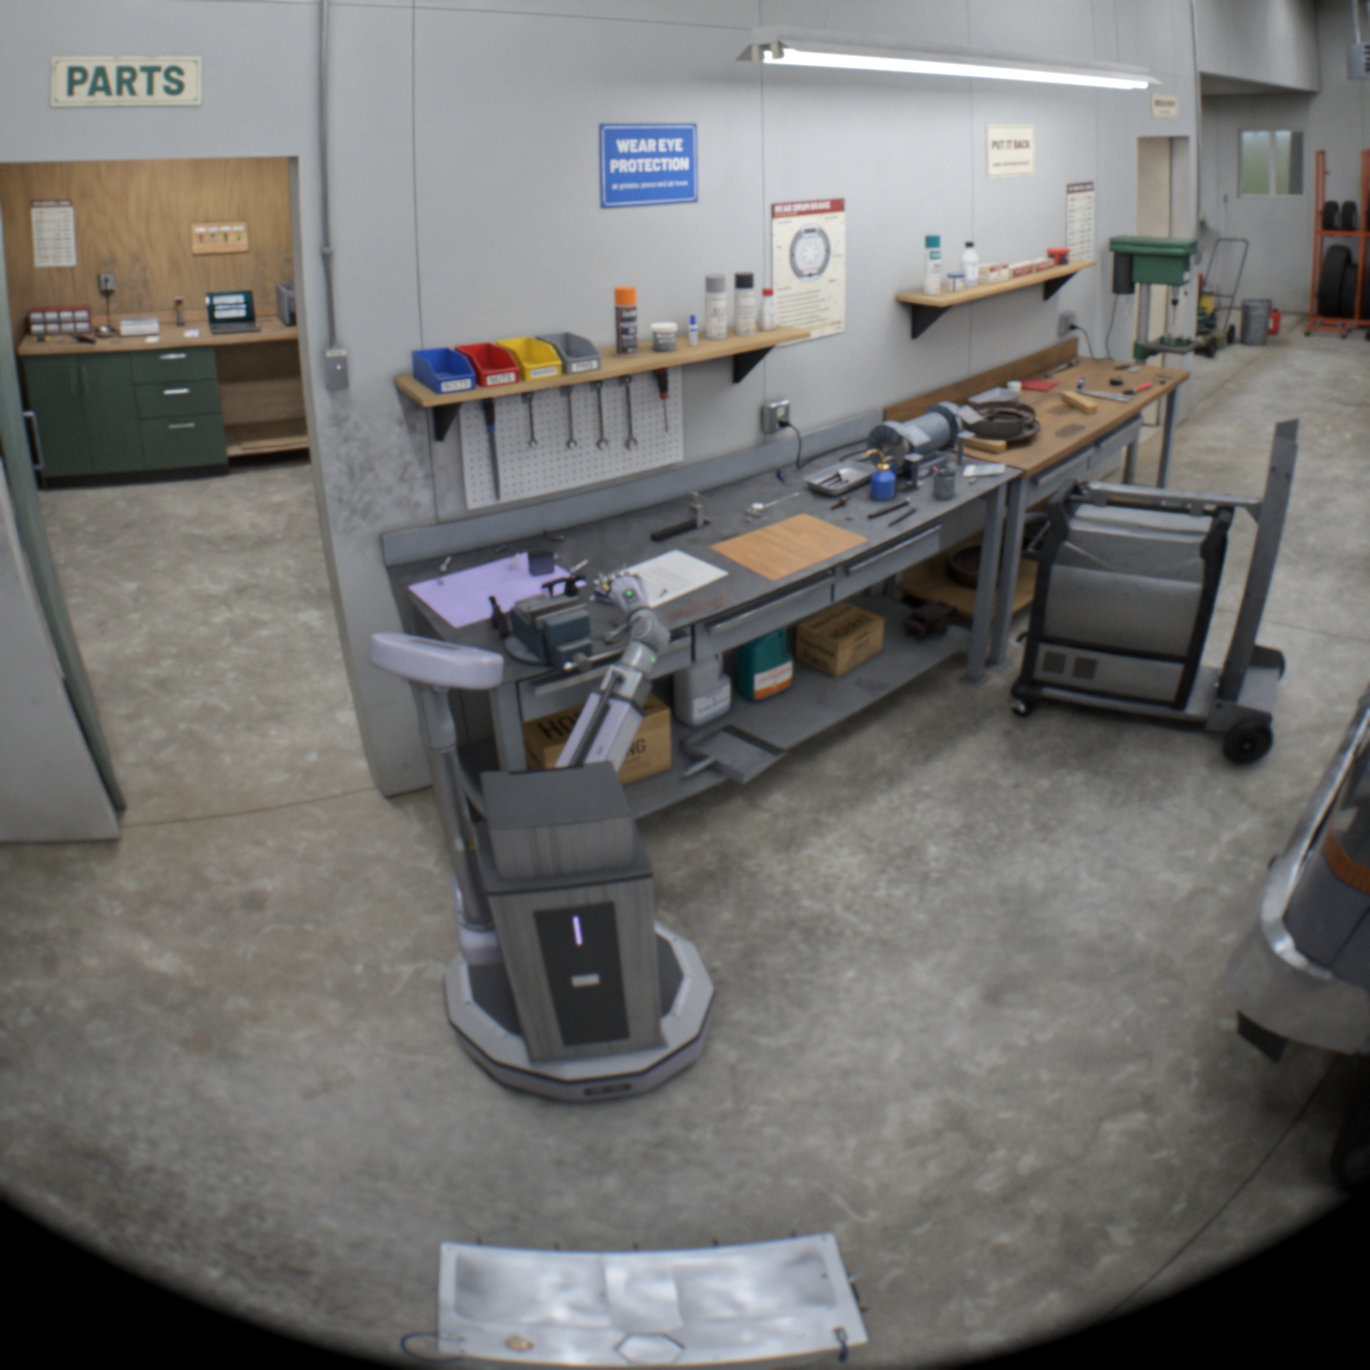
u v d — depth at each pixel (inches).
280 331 202.03
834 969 56.54
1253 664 89.70
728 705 97.75
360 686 83.88
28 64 66.96
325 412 84.30
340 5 86.08
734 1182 28.63
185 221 207.21
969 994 49.59
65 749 61.66
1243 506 87.05
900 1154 29.83
